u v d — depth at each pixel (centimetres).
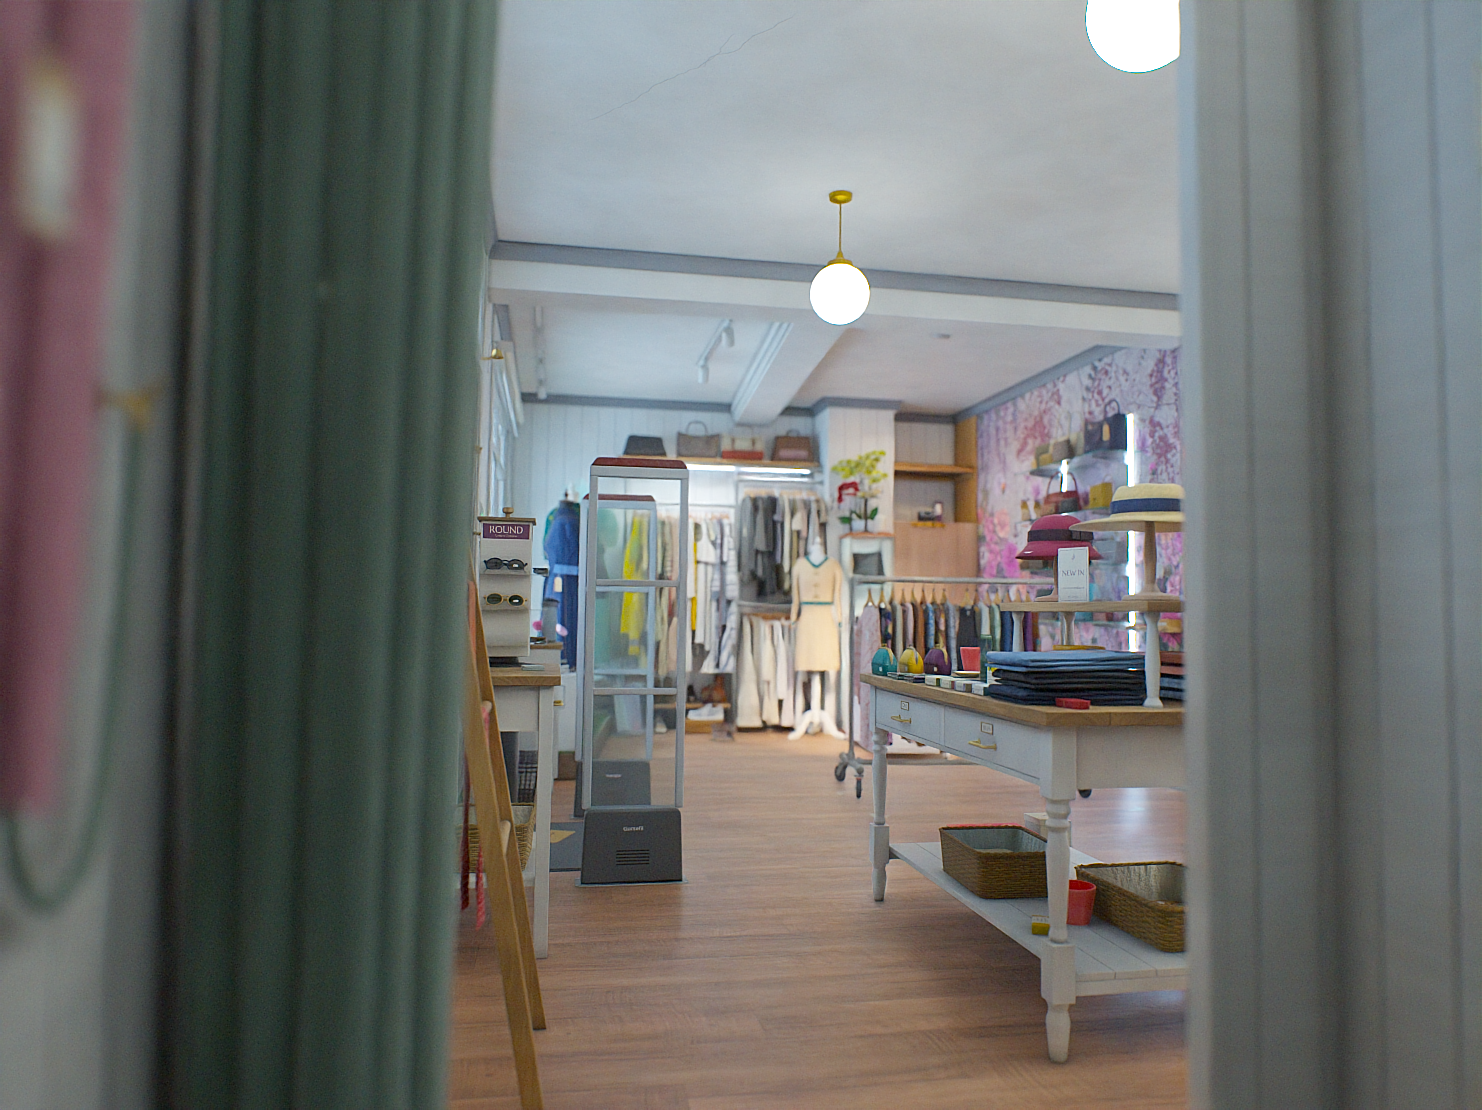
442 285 92.2
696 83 349.3
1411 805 108.5
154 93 82.4
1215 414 119.0
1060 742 228.6
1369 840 114.0
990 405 854.1
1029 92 351.8
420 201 90.3
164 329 86.1
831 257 519.2
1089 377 698.4
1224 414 119.4
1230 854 116.1
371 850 86.5
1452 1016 102.7
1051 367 740.1
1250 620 118.4
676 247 508.1
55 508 48.9
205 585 87.3
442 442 92.3
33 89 43.6
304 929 86.2
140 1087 84.6
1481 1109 99.1
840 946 303.1
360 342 87.6
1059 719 225.7
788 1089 211.3
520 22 313.9
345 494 86.6
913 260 521.8
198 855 87.0
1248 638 118.2
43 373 48.4
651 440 854.4
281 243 87.6
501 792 240.2
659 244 504.2
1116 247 498.6
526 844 299.2
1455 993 102.5
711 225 478.4
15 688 47.7
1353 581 117.4
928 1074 219.1
